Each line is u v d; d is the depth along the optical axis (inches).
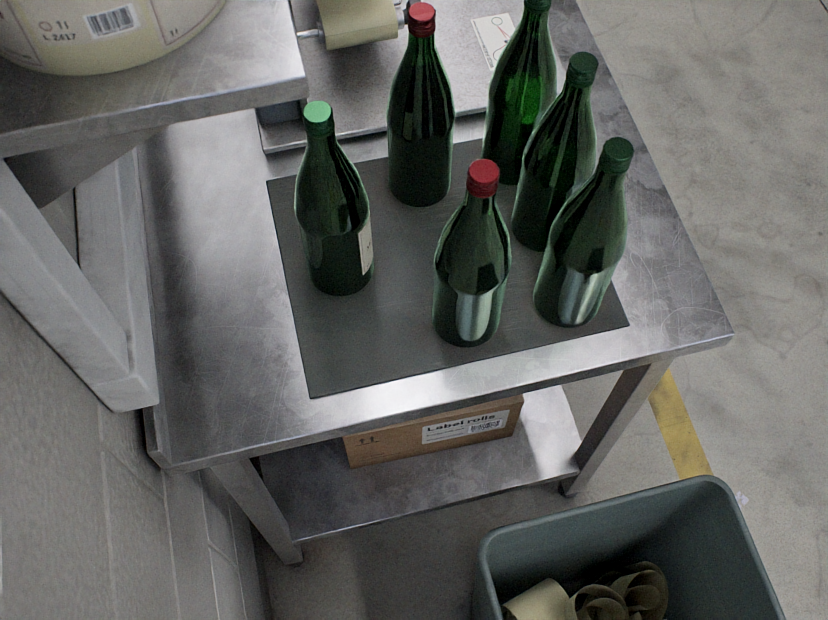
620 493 72.50
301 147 46.73
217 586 47.42
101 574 27.80
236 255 43.42
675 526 55.60
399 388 39.95
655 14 99.77
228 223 44.35
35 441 24.61
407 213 44.47
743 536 46.85
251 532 66.26
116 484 32.01
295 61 21.37
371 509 63.20
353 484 64.10
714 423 75.51
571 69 33.08
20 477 22.88
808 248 84.28
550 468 64.70
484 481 64.22
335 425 39.08
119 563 30.07
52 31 19.76
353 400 39.66
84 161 25.04
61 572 24.31
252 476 47.26
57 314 25.86
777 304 81.25
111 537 29.83
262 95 21.35
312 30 45.86
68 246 32.52
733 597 49.49
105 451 31.48
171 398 39.69
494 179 30.39
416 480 64.25
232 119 47.69
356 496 63.66
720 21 99.29
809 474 73.25
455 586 68.85
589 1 100.76
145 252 42.74
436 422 58.93
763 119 92.19
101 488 30.01
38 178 25.18
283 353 40.80
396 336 41.07
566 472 64.55
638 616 50.99
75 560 25.66
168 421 39.15
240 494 48.19
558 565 60.25
